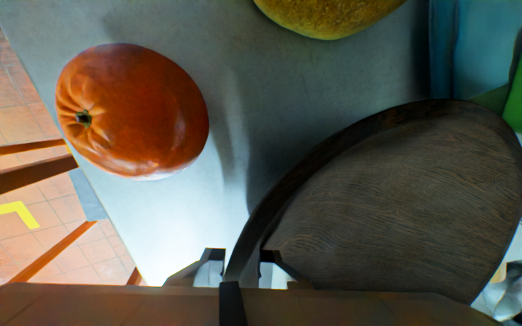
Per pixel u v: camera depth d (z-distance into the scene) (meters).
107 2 0.099
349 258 0.193
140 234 0.143
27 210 0.869
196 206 0.147
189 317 0.057
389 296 0.073
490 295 0.289
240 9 0.114
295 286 0.084
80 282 1.042
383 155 0.135
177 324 0.054
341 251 0.188
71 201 0.903
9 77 0.716
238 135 0.137
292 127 0.146
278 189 0.081
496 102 0.192
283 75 0.132
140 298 0.062
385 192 0.170
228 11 0.113
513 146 0.111
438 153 0.130
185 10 0.107
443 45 0.140
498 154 0.116
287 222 0.146
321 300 0.068
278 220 0.130
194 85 0.086
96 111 0.062
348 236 0.184
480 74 0.148
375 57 0.145
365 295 0.073
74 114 0.069
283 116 0.141
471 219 0.156
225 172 0.144
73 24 0.098
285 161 0.154
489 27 0.139
